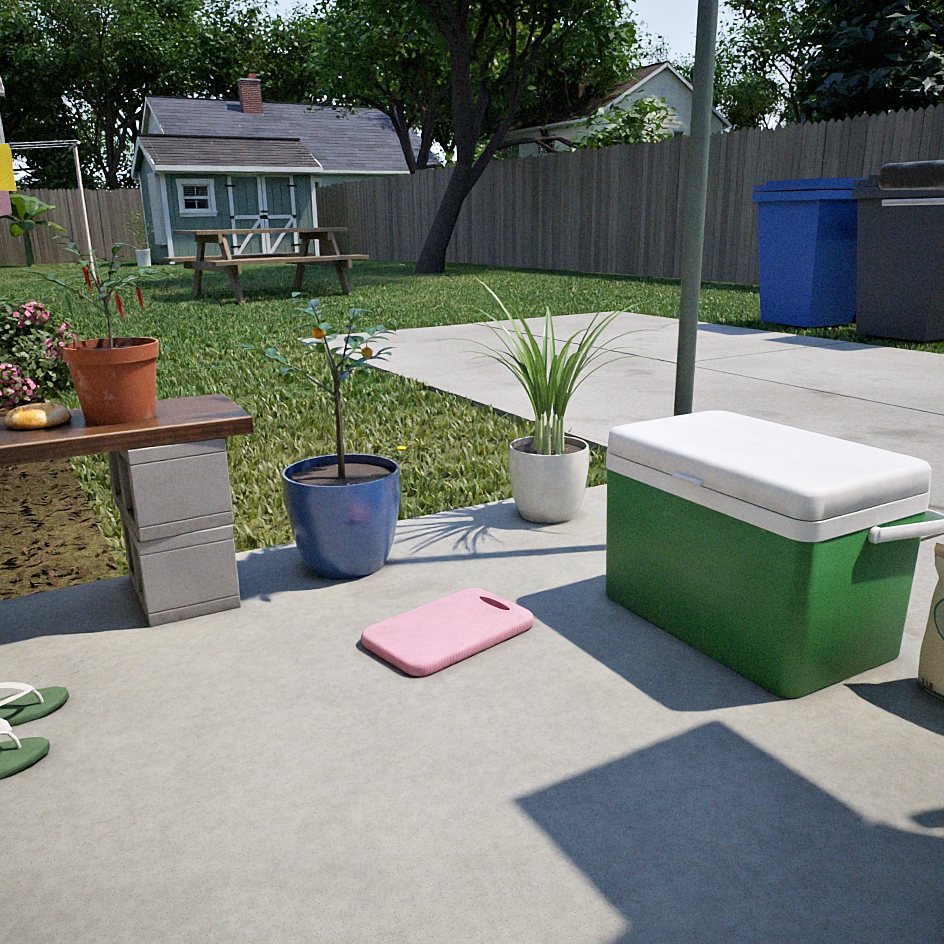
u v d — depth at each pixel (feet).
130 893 3.453
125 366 5.392
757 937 3.195
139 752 4.371
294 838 3.745
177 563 5.691
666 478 5.264
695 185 6.152
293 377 6.232
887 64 57.007
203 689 4.950
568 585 6.262
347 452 10.516
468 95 40.128
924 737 4.389
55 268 58.901
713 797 3.964
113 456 6.118
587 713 4.649
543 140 44.878
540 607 5.917
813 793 3.980
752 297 28.077
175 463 5.514
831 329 20.115
